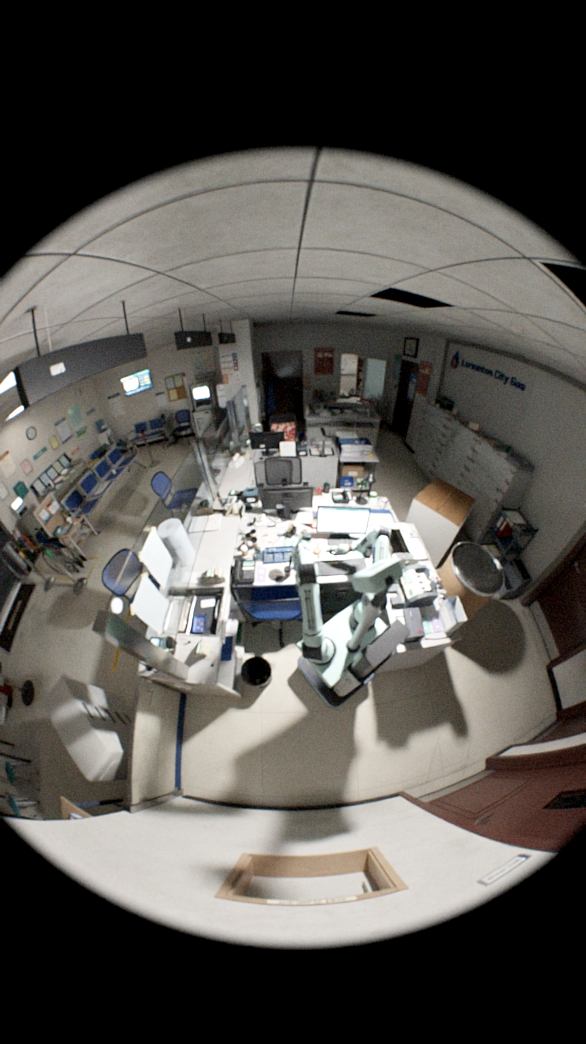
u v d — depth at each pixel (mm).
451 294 669
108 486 3678
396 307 1435
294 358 4946
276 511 2380
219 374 4822
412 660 1745
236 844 560
